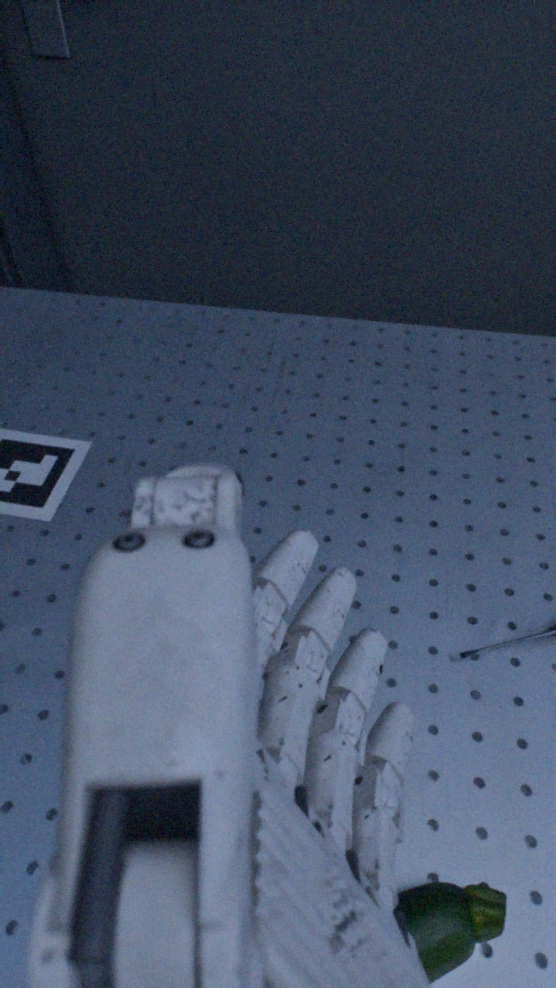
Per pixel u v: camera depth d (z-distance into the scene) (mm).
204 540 74
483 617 438
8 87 762
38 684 408
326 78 711
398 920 150
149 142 794
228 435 548
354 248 847
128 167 821
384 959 106
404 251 839
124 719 63
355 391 584
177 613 68
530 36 654
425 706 399
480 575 460
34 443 541
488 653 422
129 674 65
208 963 54
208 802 60
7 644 425
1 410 567
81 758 62
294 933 86
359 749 179
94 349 622
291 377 596
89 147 811
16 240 818
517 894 336
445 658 419
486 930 301
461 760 379
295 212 826
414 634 430
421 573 461
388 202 797
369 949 105
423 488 511
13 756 380
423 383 591
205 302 947
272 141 768
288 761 146
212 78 730
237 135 770
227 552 74
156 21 700
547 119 704
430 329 643
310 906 94
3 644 425
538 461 530
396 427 555
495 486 513
